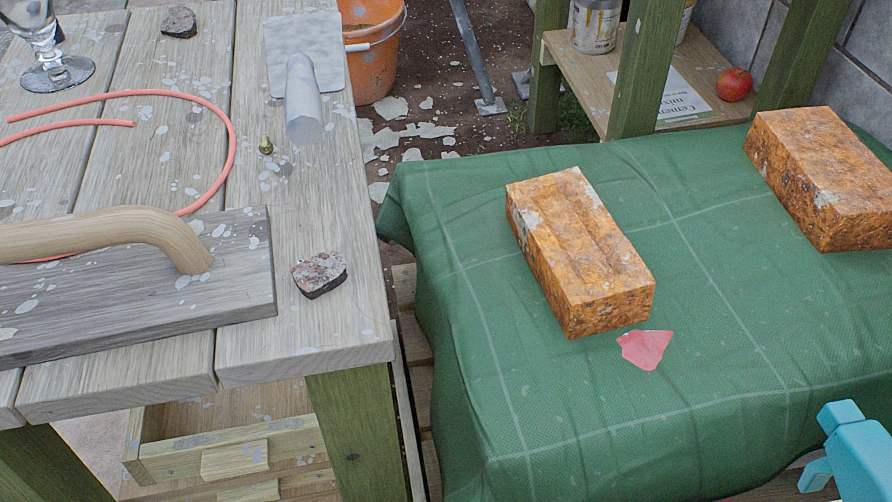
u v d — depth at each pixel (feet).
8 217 1.870
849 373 2.454
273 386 2.792
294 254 1.748
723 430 2.446
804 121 3.062
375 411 1.844
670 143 3.397
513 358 2.582
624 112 3.896
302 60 2.005
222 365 1.509
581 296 2.493
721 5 5.118
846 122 3.491
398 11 5.867
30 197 1.927
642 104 3.856
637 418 2.432
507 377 2.535
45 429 1.907
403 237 3.622
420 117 6.165
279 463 2.552
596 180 3.241
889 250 2.778
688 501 2.571
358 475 2.081
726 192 3.065
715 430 2.441
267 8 2.724
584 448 2.389
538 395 2.484
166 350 1.541
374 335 1.559
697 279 2.827
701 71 4.770
